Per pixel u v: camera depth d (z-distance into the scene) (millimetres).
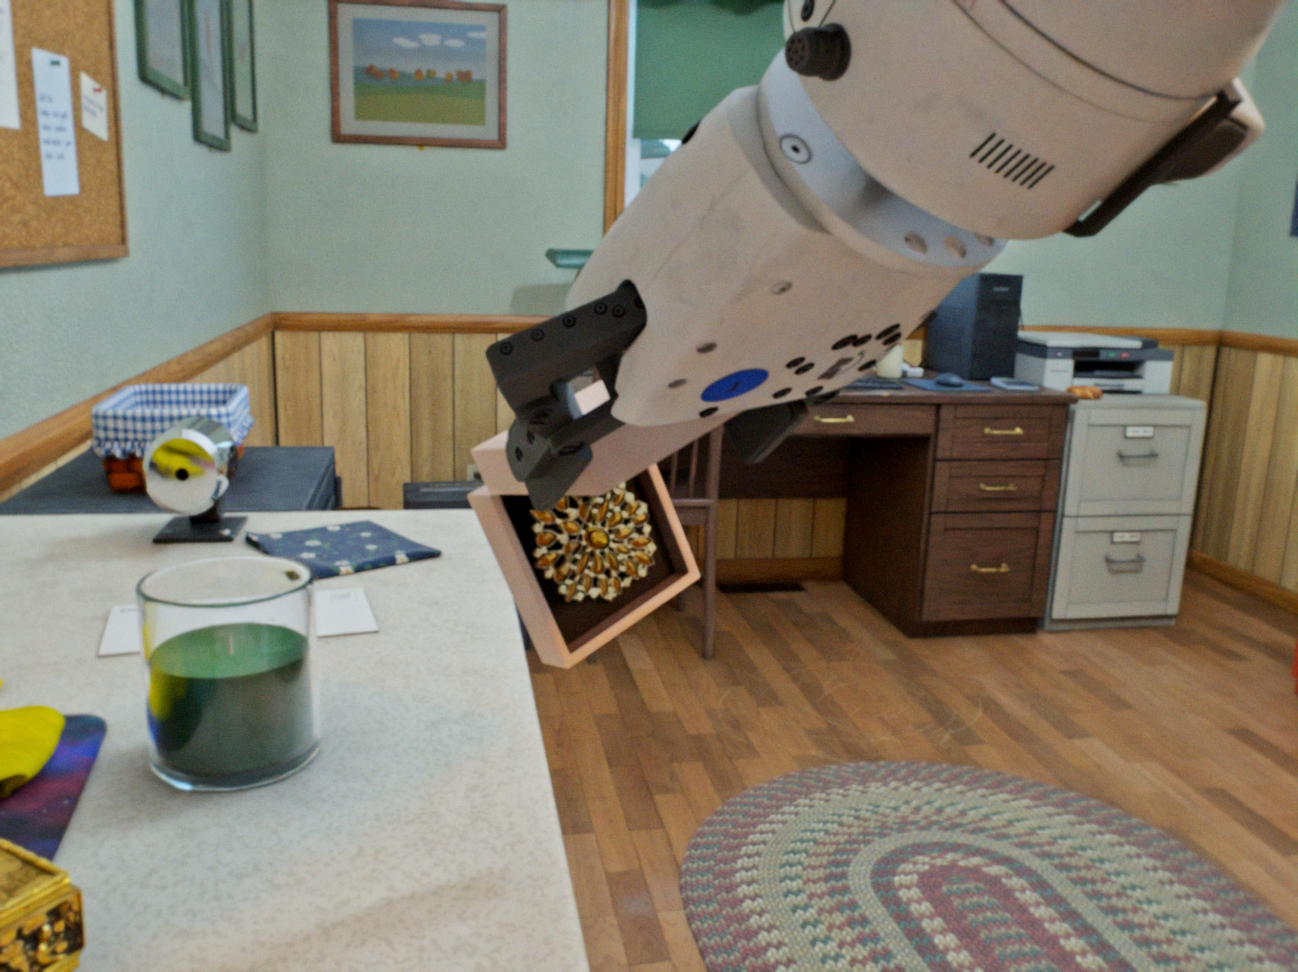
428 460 3619
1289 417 3705
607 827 2236
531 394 315
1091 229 257
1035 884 2067
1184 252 3936
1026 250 3827
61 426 1491
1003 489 3214
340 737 567
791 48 229
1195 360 4039
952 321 3573
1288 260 3697
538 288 3560
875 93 228
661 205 286
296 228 3388
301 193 3369
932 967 1819
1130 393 3541
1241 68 218
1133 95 210
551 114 3448
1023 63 208
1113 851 2188
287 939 404
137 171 1914
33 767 490
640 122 3536
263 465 1353
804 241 262
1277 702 2955
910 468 3339
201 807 494
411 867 453
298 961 391
